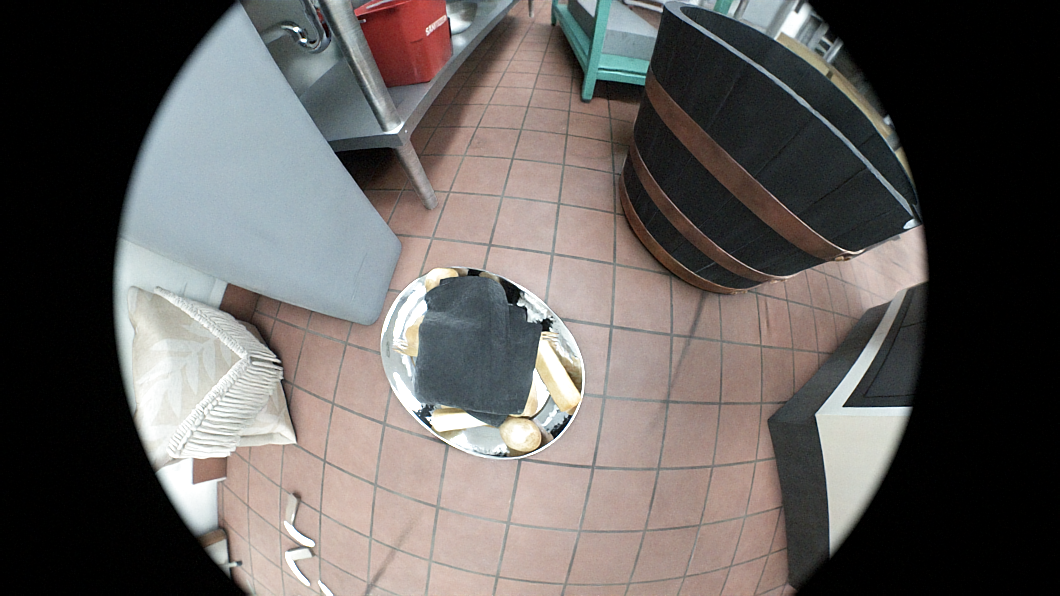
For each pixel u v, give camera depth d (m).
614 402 0.468
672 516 0.376
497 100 0.787
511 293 0.530
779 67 0.308
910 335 0.198
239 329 0.399
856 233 0.168
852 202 0.144
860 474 0.167
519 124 0.732
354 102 0.429
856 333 0.440
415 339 0.457
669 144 0.337
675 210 0.402
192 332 0.271
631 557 0.349
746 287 0.469
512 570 0.351
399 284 0.557
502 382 0.404
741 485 0.381
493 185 0.643
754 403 0.444
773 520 0.331
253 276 0.214
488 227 0.600
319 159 0.274
